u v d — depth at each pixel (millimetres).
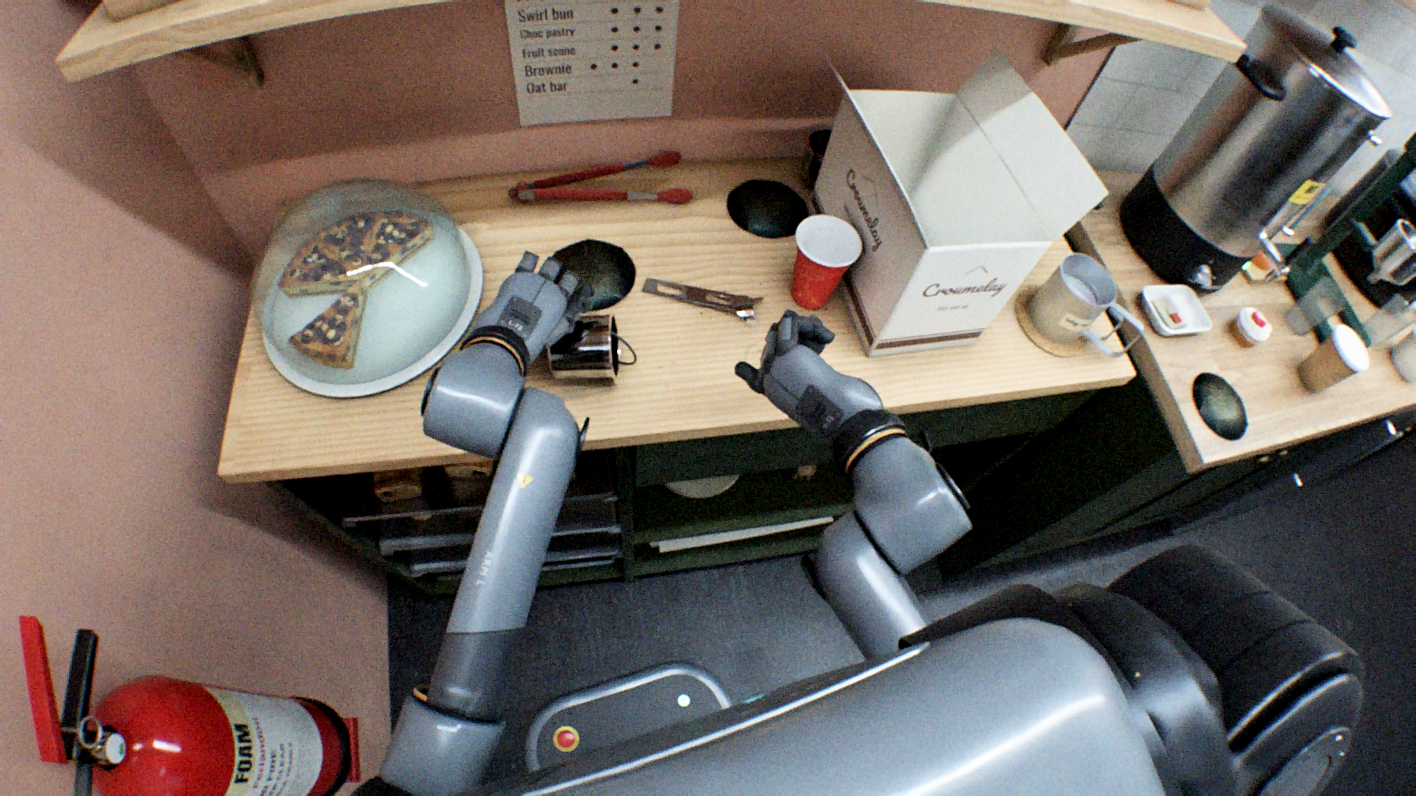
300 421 680
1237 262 825
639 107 835
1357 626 1537
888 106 755
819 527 1519
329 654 1057
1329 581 1618
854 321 805
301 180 824
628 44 743
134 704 420
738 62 798
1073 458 1050
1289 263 730
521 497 465
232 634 756
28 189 435
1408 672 1448
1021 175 666
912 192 904
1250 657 153
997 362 803
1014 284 694
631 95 815
